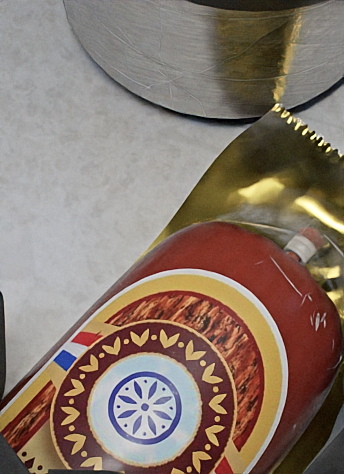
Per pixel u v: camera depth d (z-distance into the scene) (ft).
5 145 0.786
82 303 0.738
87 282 0.745
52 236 0.758
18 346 0.722
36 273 0.745
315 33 0.699
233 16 0.663
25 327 0.728
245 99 0.759
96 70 0.819
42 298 0.738
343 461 0.400
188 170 0.788
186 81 0.742
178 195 0.779
